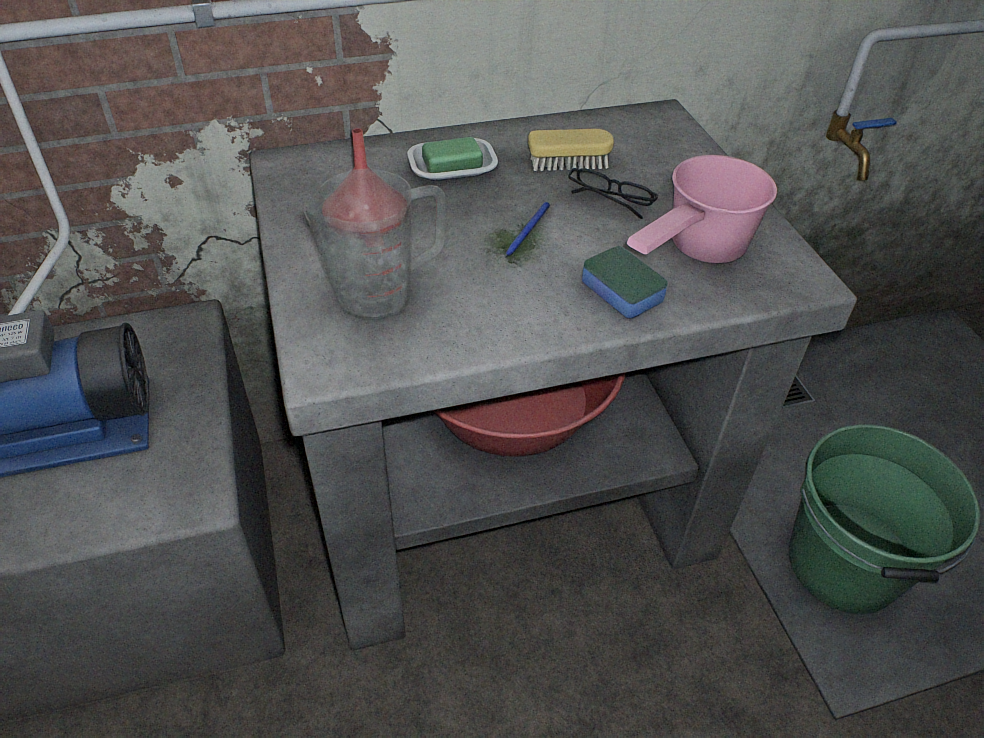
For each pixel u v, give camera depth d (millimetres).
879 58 1481
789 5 1352
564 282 1054
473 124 1335
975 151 1725
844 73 1484
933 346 2002
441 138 1301
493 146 1287
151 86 1159
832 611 1492
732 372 1189
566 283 1053
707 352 1038
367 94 1260
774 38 1390
